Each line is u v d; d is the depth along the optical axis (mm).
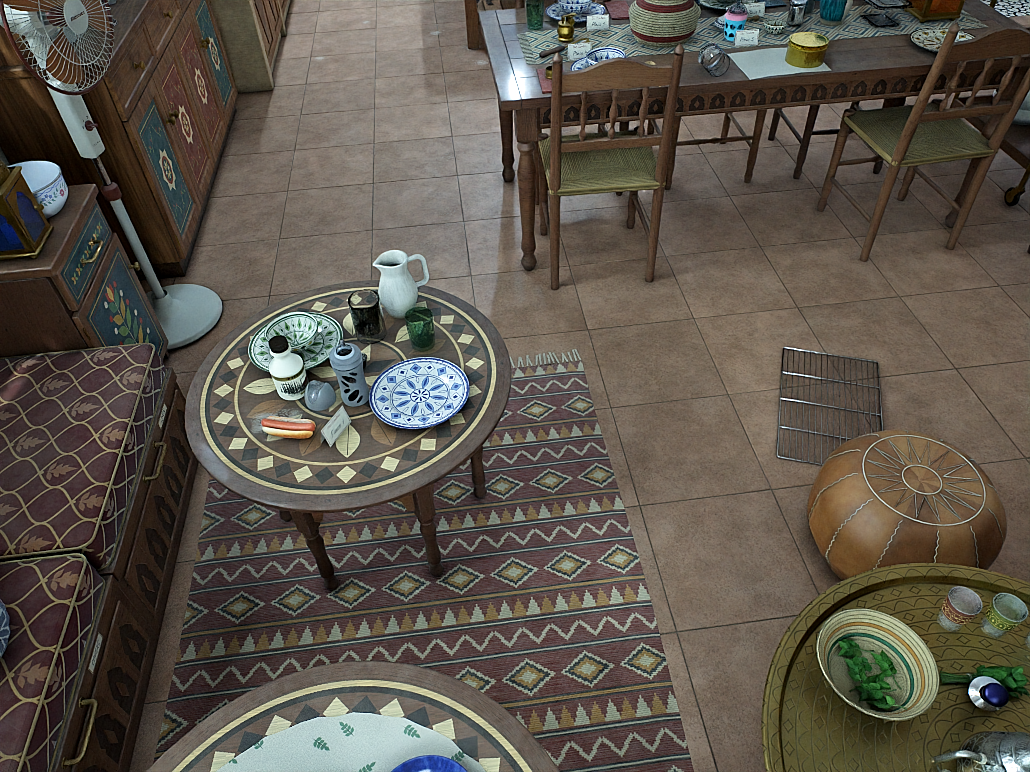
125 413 1969
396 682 1318
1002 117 2699
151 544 1996
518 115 2578
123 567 1810
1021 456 2322
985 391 2519
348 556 2135
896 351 2668
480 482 2200
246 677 1895
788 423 2445
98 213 2286
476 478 2186
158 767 1230
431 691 1305
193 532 2215
